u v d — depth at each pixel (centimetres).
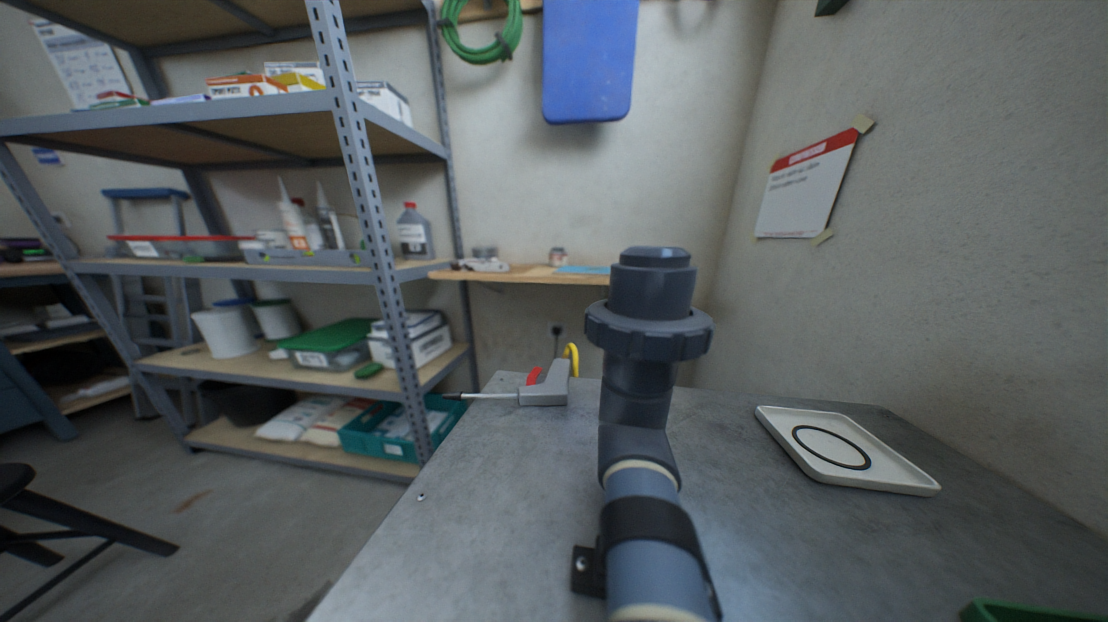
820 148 48.0
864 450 26.8
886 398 35.4
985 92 28.0
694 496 22.1
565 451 26.7
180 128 66.3
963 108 29.6
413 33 79.4
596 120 70.7
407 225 88.6
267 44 87.1
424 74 82.7
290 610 64.5
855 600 15.8
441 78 80.1
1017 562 17.8
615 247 91.7
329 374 86.7
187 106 57.1
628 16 63.4
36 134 74.7
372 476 94.3
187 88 96.6
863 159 40.7
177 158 97.5
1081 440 21.3
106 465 104.3
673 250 16.6
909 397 32.9
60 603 65.4
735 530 19.6
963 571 17.3
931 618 15.1
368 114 56.6
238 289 122.3
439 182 93.7
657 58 72.3
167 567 72.6
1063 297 22.5
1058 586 16.6
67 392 127.0
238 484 96.8
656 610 10.7
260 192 106.8
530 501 21.6
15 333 115.8
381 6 74.9
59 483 96.6
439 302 111.3
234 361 95.0
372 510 88.1
